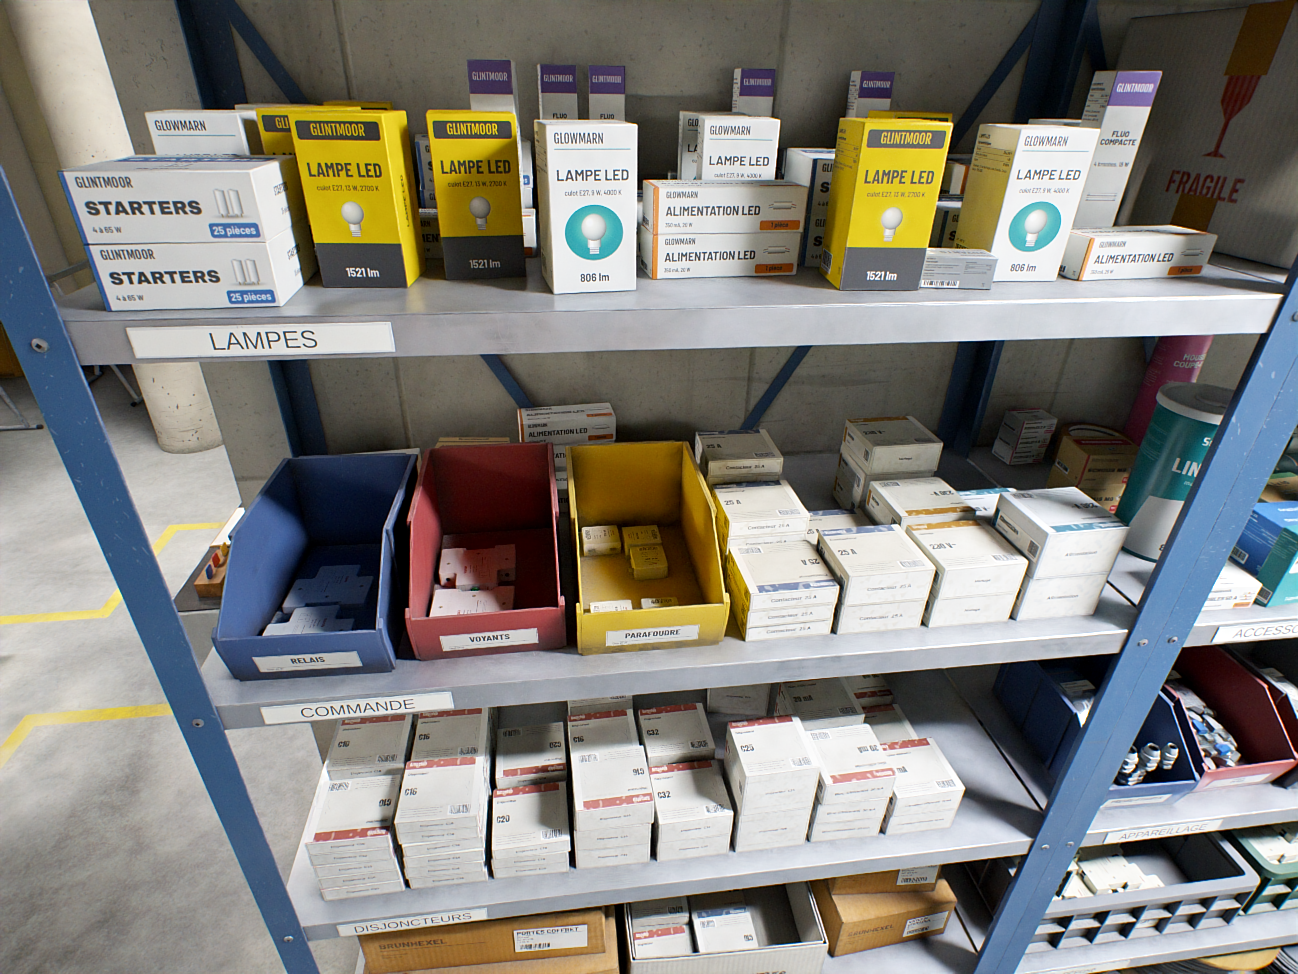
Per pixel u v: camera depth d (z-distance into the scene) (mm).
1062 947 1159
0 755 2046
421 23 787
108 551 562
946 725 1114
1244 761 1058
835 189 586
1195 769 986
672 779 926
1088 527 732
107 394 4362
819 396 1080
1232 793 1014
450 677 692
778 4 822
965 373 1088
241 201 474
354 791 870
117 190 460
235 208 476
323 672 686
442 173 549
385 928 855
